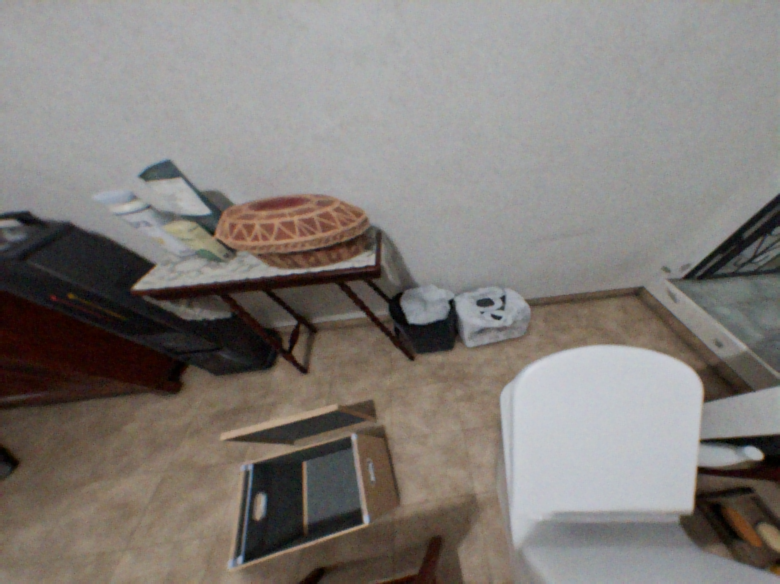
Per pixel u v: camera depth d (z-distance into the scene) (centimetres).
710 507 81.0
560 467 50.9
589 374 48.6
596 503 51.6
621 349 47.9
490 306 118.4
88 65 46.9
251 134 59.2
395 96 56.5
